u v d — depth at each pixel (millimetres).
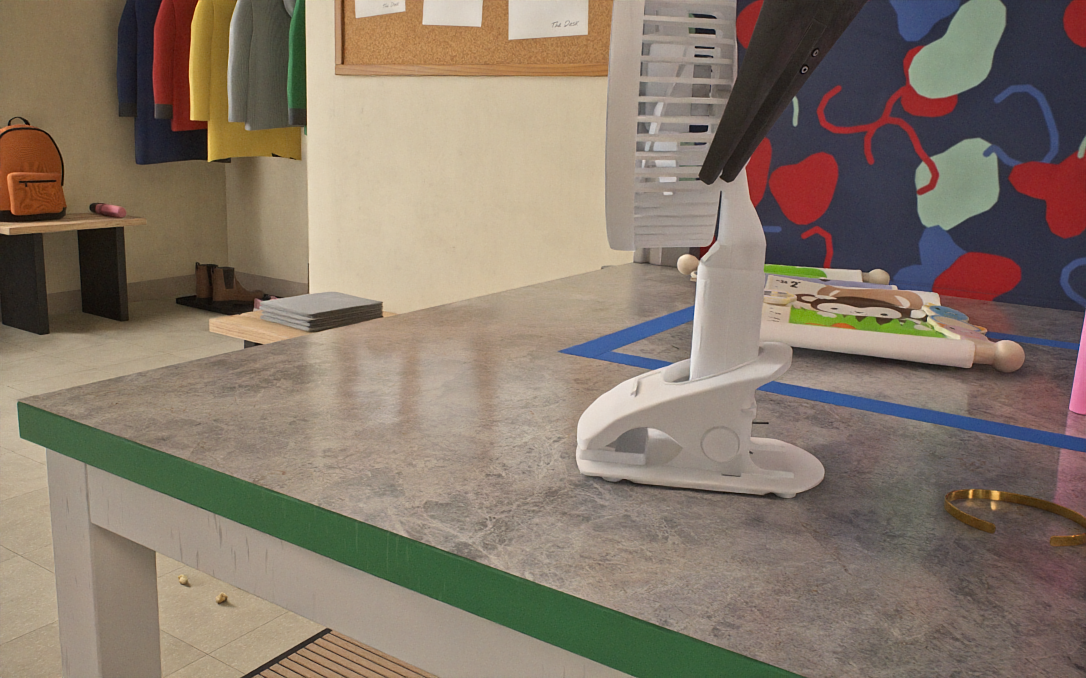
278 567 468
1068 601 366
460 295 2229
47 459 576
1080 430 585
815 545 407
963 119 1032
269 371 650
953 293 1065
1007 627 345
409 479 465
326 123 2388
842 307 916
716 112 424
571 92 1975
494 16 2039
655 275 1137
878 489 475
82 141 4185
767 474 473
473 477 470
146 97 4206
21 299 3836
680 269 1068
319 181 2434
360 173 2348
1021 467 515
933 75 1042
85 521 563
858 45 1080
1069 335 874
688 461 479
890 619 347
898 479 490
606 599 354
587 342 771
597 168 1968
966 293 1058
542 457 502
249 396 591
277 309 2124
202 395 589
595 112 1950
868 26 1071
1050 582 381
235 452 493
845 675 310
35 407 557
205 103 3907
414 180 2253
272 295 4669
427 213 2246
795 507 448
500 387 632
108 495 544
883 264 1103
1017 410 624
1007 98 1005
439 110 2178
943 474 499
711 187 409
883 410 611
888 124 1076
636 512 435
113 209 4047
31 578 1845
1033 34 983
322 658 1596
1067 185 987
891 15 1056
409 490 451
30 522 2093
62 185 3932
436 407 583
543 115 2022
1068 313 987
